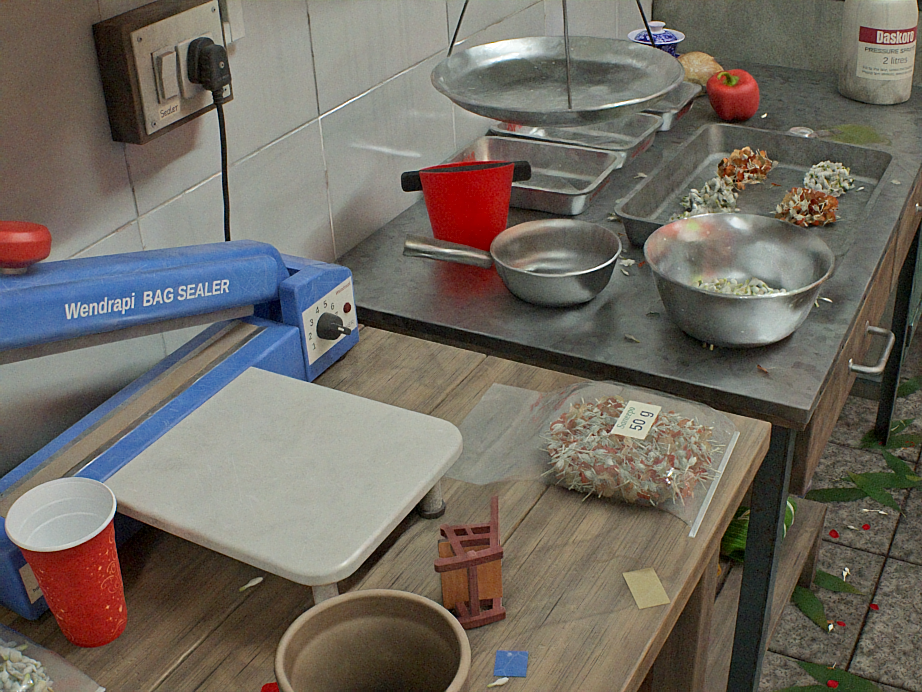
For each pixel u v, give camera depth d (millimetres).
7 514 748
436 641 676
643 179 1527
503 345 1183
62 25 916
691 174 1523
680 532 867
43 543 783
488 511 905
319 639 679
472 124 1600
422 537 881
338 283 1076
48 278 785
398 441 866
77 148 966
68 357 1011
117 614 786
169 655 780
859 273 1262
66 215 972
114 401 939
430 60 1462
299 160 1261
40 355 804
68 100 943
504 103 1180
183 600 830
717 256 1226
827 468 2113
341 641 688
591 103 1166
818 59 2018
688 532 866
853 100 1786
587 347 1154
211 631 803
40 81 910
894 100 1755
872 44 1713
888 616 1760
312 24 1225
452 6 1480
